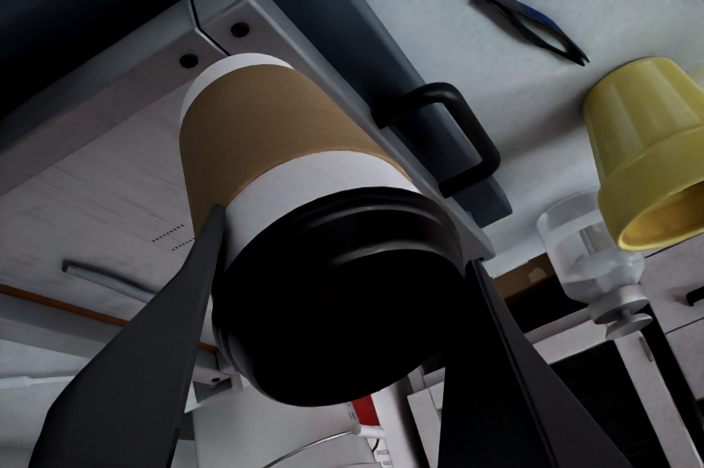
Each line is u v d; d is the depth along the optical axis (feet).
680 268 5.723
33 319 1.422
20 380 2.023
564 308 8.874
